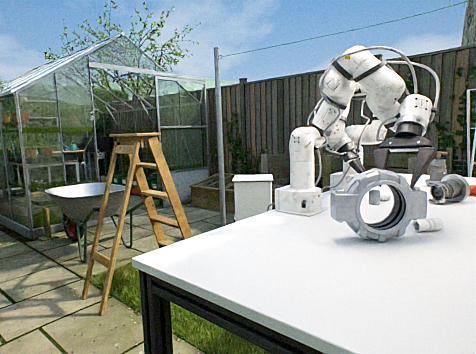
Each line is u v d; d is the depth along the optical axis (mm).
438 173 1479
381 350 428
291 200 1104
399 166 3614
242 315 550
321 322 491
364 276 636
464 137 3284
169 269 697
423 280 613
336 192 822
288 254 756
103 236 3658
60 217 4581
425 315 503
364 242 819
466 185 1160
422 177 1773
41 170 6737
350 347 435
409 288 585
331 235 879
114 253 2092
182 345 1750
